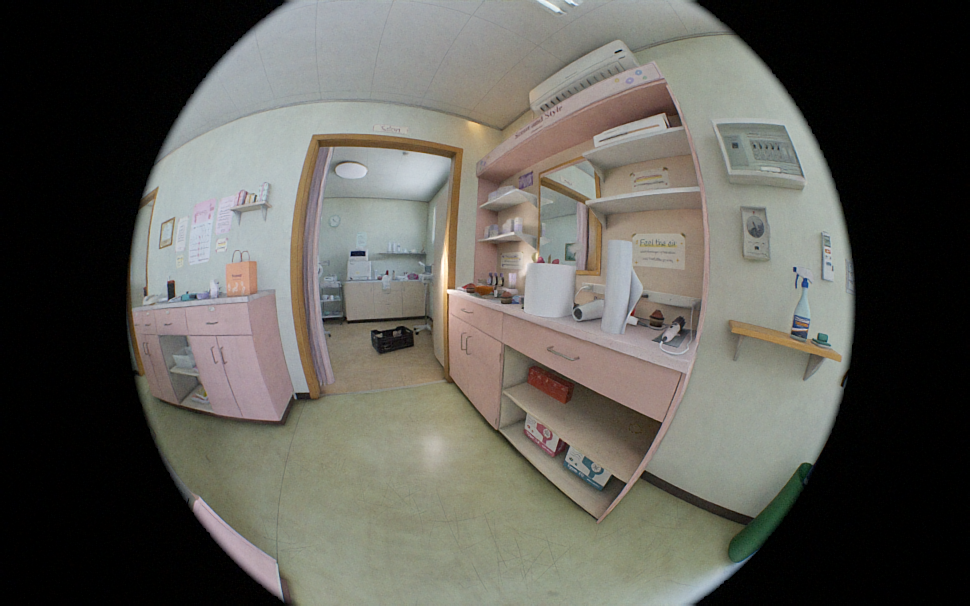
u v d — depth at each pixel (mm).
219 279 639
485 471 874
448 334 1728
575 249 1096
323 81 576
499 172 1512
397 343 2422
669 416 352
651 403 404
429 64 754
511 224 1393
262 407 667
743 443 262
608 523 465
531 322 833
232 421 508
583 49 530
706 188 455
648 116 531
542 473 837
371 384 1601
